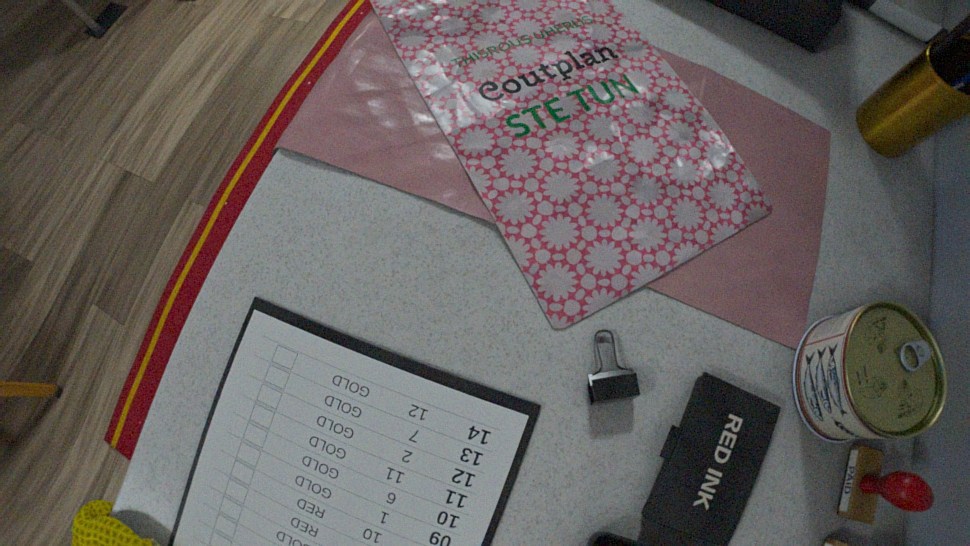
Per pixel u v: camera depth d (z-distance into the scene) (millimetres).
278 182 391
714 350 350
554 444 333
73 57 1602
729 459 312
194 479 317
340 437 329
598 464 328
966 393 300
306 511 313
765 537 307
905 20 448
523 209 378
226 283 366
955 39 311
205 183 1399
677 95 413
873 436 274
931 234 379
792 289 363
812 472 320
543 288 362
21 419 1175
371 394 338
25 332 1256
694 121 404
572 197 383
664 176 388
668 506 304
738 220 378
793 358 347
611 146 396
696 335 354
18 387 1078
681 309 359
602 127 401
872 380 279
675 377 345
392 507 316
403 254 372
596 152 394
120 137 1468
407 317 358
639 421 336
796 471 321
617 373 337
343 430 331
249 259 372
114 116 1499
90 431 1169
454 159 392
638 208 380
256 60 1541
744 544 306
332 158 392
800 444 327
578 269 367
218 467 320
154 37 1614
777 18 423
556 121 401
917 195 392
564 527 315
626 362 349
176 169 1418
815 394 312
